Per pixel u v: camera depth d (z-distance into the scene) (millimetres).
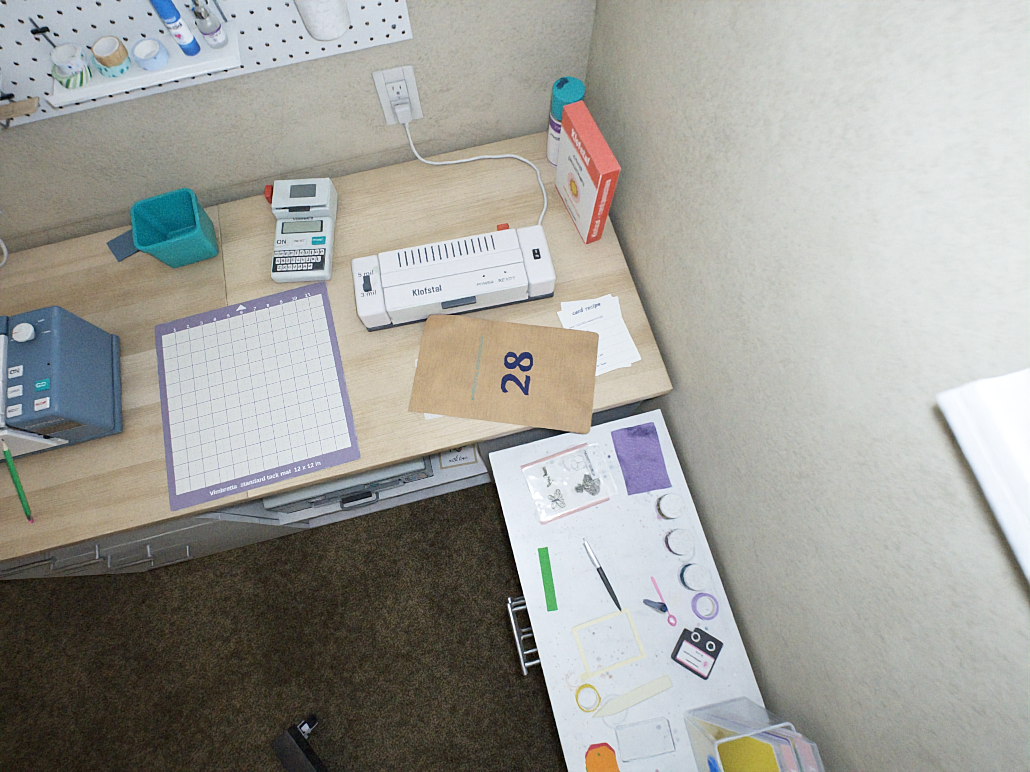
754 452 723
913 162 380
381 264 918
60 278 1008
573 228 1024
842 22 409
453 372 936
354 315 975
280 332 966
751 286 631
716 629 897
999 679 413
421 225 1031
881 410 472
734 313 685
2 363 796
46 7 651
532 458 990
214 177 1007
